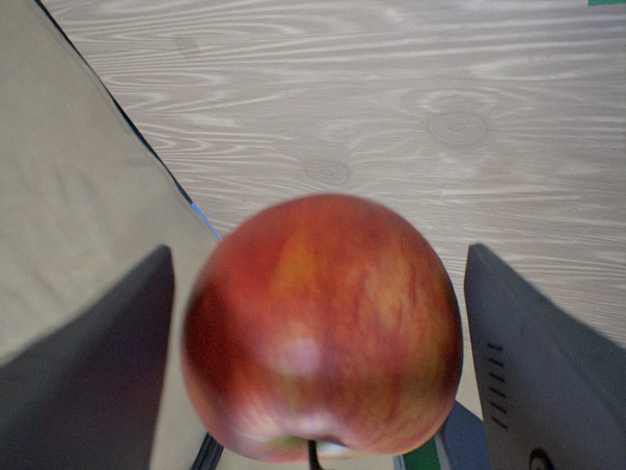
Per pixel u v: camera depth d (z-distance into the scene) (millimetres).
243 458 820
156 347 93
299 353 81
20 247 492
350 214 98
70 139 525
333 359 80
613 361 63
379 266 88
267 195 636
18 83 466
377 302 84
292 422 84
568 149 404
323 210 99
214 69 469
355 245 90
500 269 88
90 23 473
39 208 505
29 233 499
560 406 66
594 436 58
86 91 533
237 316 88
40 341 69
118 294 81
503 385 84
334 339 81
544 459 70
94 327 72
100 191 578
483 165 455
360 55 397
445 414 94
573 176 428
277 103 480
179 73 491
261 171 592
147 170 639
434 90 401
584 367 62
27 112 475
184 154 620
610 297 564
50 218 520
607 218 457
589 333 69
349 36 385
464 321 754
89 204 565
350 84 427
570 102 366
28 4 467
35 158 488
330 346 81
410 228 103
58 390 61
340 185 561
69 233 544
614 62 328
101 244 582
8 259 481
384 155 491
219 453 822
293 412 83
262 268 91
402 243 95
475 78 378
